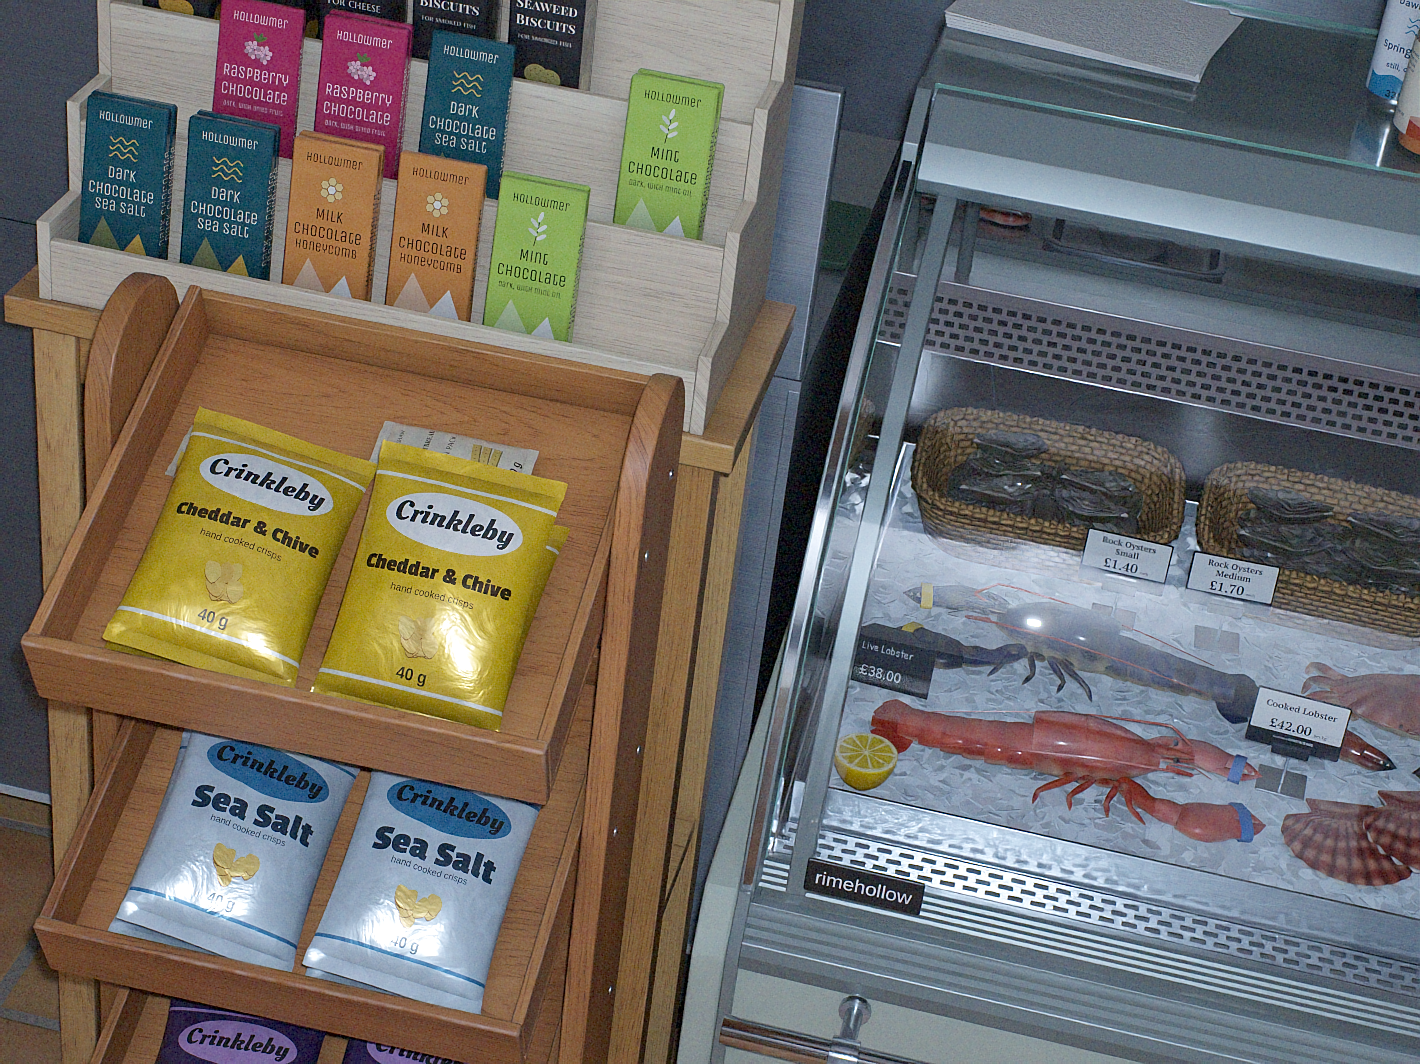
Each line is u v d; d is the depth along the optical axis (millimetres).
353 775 2082
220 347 2096
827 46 4492
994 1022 2130
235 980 1985
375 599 1841
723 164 2167
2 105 2494
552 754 1838
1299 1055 2091
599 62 2216
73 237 2245
